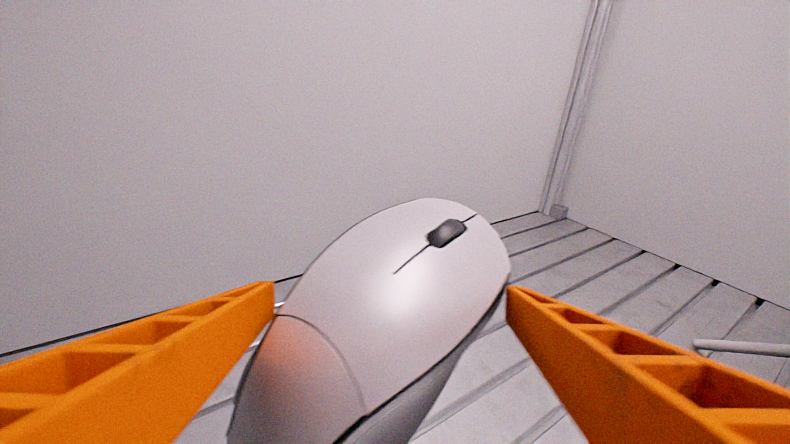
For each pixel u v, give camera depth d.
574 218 0.771
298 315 0.072
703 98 0.546
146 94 0.330
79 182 0.328
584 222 0.752
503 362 0.380
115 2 0.294
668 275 0.577
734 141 0.524
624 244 0.678
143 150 0.346
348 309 0.070
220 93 0.365
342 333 0.068
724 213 0.549
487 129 0.613
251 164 0.411
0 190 0.299
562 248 0.644
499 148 0.652
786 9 0.457
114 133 0.328
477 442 0.295
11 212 0.309
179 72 0.338
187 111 0.354
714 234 0.565
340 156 0.472
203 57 0.344
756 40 0.485
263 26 0.363
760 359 0.407
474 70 0.545
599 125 0.690
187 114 0.355
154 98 0.335
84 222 0.342
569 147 0.740
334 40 0.408
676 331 0.445
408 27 0.454
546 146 0.735
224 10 0.339
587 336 0.057
